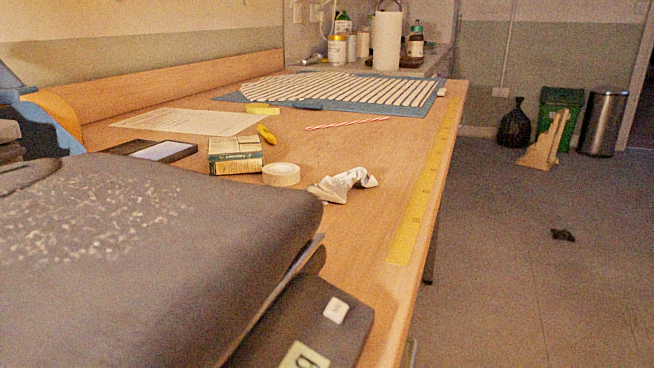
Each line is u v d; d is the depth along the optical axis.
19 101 0.611
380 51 1.824
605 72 3.806
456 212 2.702
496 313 1.798
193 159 0.758
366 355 0.332
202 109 1.137
